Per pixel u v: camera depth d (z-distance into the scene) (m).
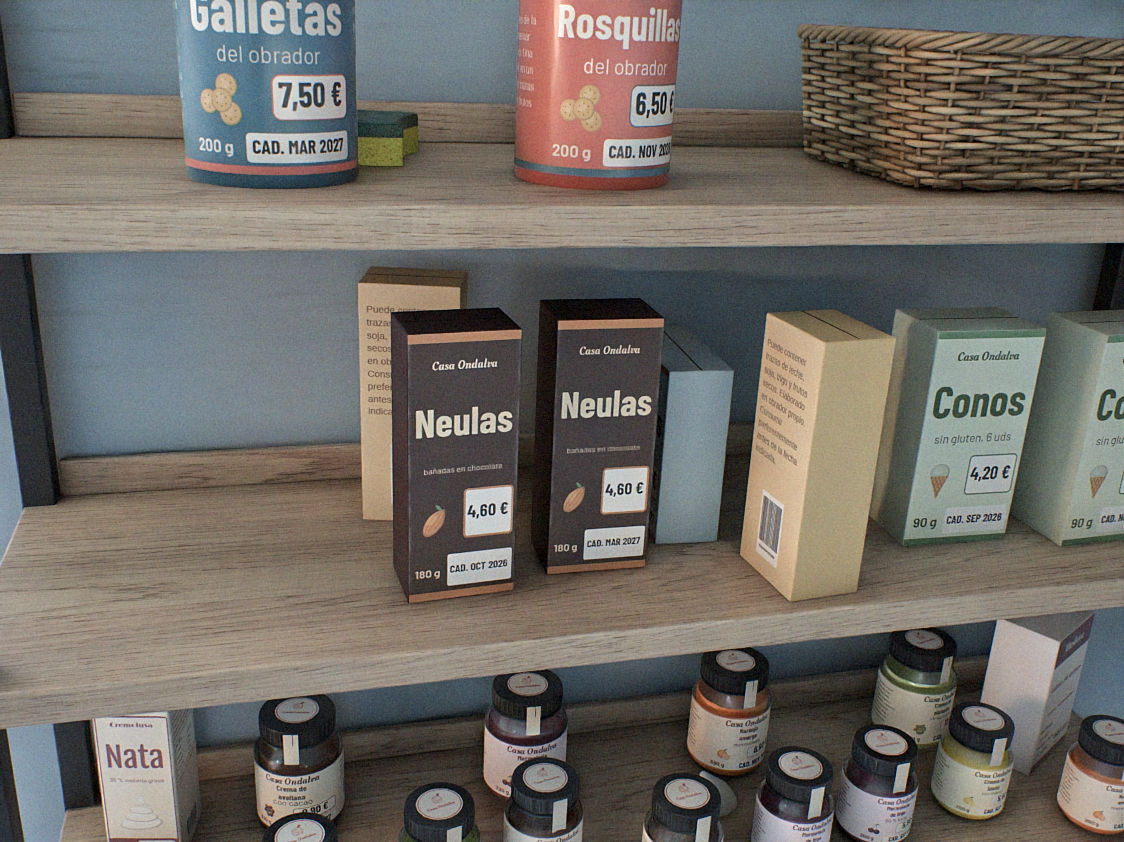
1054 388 0.881
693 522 0.856
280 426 0.935
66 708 0.654
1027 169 0.743
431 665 0.709
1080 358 0.852
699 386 0.816
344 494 0.918
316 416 0.940
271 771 0.928
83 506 0.875
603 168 0.674
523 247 0.628
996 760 0.987
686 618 0.755
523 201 0.629
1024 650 1.047
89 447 0.900
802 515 0.758
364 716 1.057
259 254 0.881
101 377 0.883
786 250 0.998
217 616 0.731
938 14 0.956
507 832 0.899
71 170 0.660
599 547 0.806
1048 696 1.043
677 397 0.815
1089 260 1.086
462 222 0.613
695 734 1.053
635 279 0.971
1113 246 1.063
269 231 0.588
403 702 1.062
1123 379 0.843
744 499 0.945
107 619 0.721
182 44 0.618
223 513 0.874
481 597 0.770
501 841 0.959
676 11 0.669
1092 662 1.284
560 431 0.766
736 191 0.701
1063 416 0.873
